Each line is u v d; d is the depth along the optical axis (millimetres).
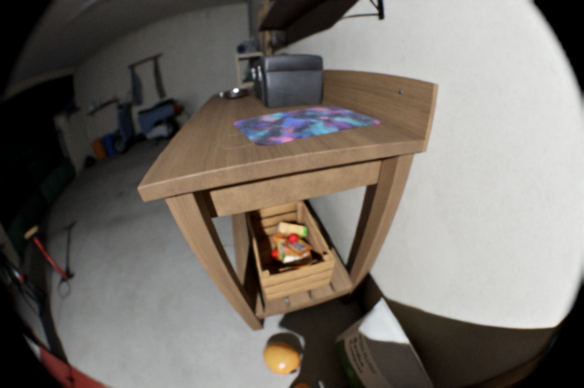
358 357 395
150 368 460
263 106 646
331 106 608
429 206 390
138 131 3446
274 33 1363
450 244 328
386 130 391
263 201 411
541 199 104
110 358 391
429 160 369
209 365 567
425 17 225
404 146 340
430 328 362
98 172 2445
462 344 227
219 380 508
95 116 2743
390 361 297
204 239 352
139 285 877
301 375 554
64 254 881
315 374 554
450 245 328
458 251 304
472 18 124
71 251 943
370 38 422
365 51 467
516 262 148
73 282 697
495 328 149
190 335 685
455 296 296
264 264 829
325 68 739
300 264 772
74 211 1465
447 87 264
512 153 160
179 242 1215
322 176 418
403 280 506
